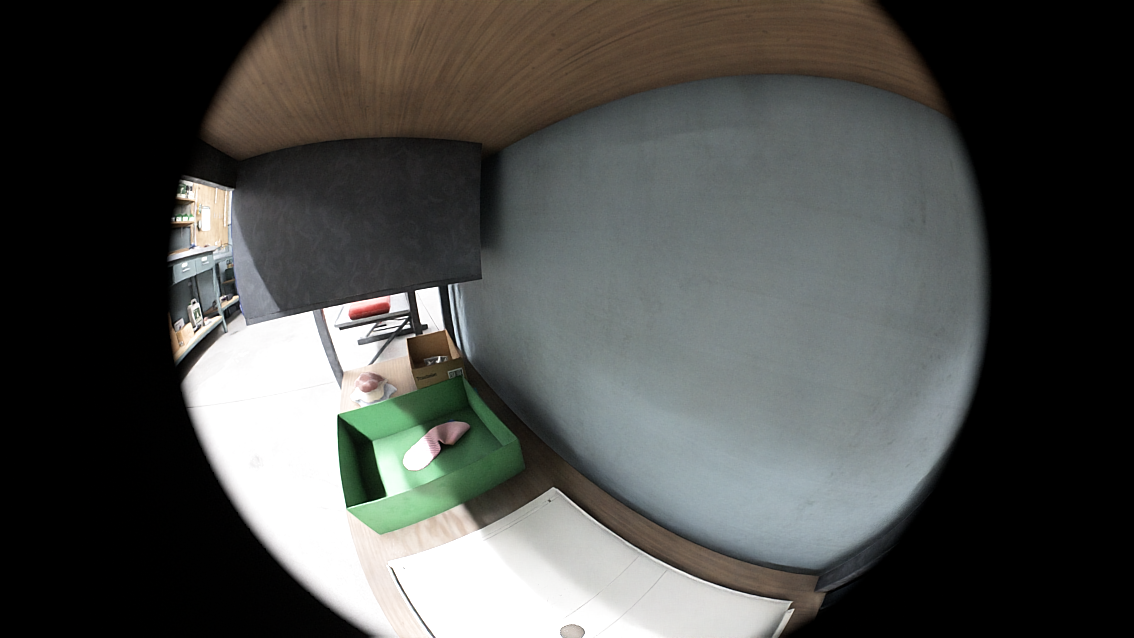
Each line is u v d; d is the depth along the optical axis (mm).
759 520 158
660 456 288
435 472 352
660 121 219
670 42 121
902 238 64
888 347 79
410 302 913
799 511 115
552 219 375
